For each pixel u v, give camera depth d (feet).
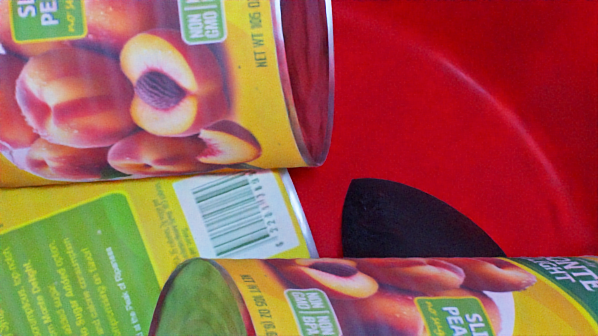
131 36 1.052
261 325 1.032
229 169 1.145
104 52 1.058
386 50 1.540
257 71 1.050
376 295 1.088
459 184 1.496
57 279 1.194
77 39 1.058
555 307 1.131
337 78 1.530
